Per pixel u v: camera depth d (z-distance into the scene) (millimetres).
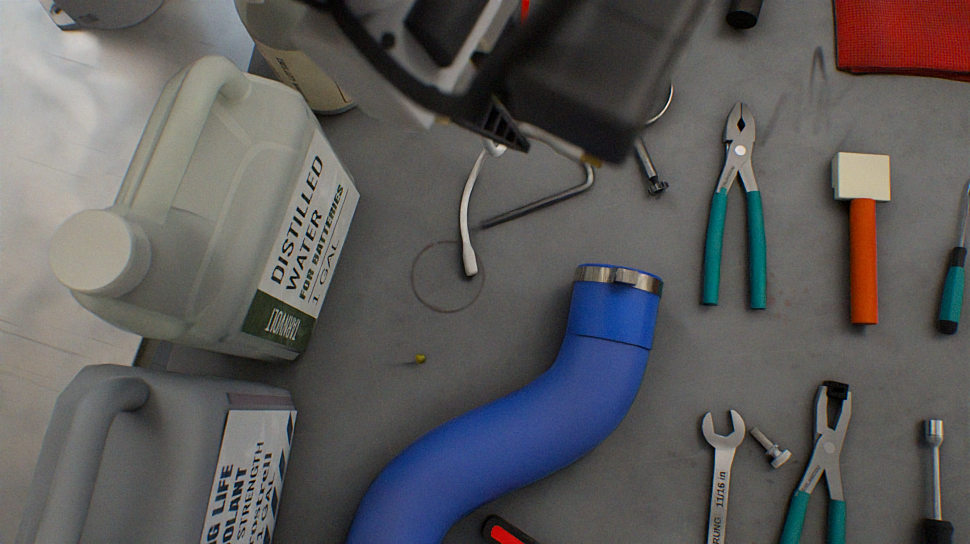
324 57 264
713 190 701
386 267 685
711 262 673
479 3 270
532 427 585
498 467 581
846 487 648
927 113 717
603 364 594
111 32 927
